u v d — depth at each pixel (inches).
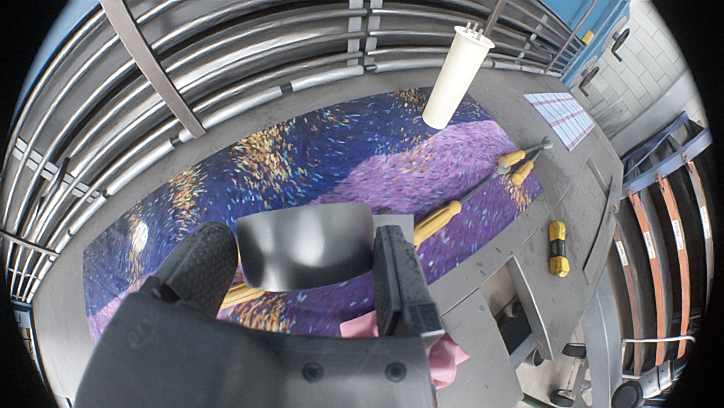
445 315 7.63
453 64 7.23
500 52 20.50
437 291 8.01
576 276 8.49
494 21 9.25
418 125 11.30
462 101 12.91
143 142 7.05
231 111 9.47
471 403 5.93
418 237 7.89
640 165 33.79
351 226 3.81
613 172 14.42
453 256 8.58
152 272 6.89
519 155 10.45
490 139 11.63
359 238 3.93
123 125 7.28
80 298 4.68
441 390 6.29
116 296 5.81
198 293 2.61
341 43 12.36
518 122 13.15
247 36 6.28
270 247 3.27
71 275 4.92
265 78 9.02
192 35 9.78
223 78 10.28
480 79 15.03
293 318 7.20
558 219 9.95
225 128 10.46
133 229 7.52
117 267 6.49
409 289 2.30
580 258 9.00
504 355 6.85
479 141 11.36
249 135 10.30
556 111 15.73
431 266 8.37
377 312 3.29
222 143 10.02
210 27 10.24
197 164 9.38
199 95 10.33
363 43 13.18
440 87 8.81
